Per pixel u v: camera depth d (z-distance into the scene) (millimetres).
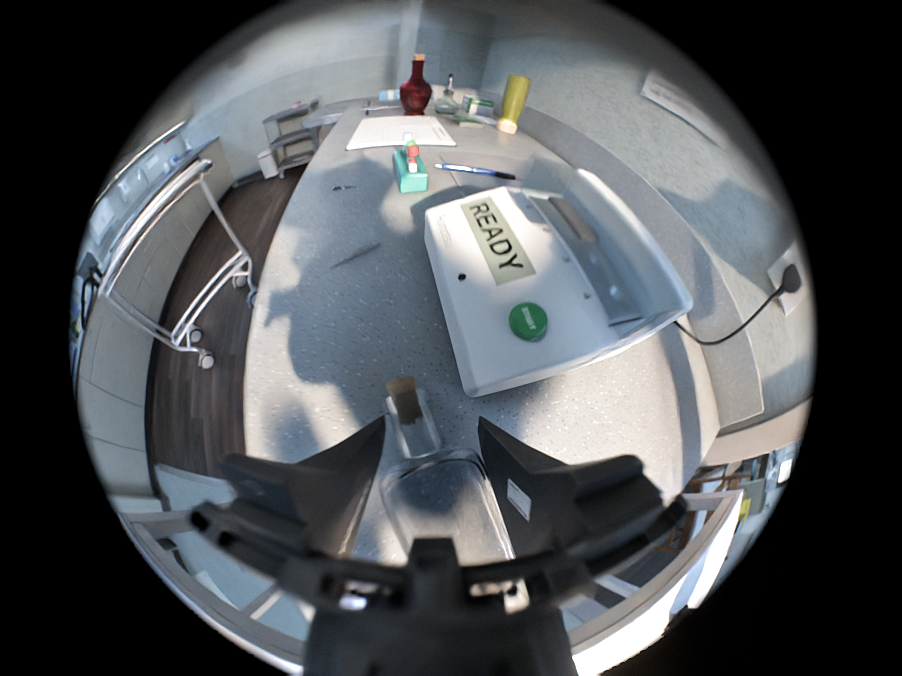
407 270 188
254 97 827
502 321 119
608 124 252
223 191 1499
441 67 498
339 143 326
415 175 222
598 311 110
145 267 586
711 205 132
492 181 275
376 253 193
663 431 147
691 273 209
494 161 316
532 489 58
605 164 307
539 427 144
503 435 92
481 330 121
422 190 243
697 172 128
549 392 156
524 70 353
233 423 800
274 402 128
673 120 107
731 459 106
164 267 830
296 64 715
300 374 140
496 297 125
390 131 350
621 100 179
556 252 126
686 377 180
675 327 213
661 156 183
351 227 206
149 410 586
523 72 363
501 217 144
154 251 663
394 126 373
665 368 180
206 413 774
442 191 251
